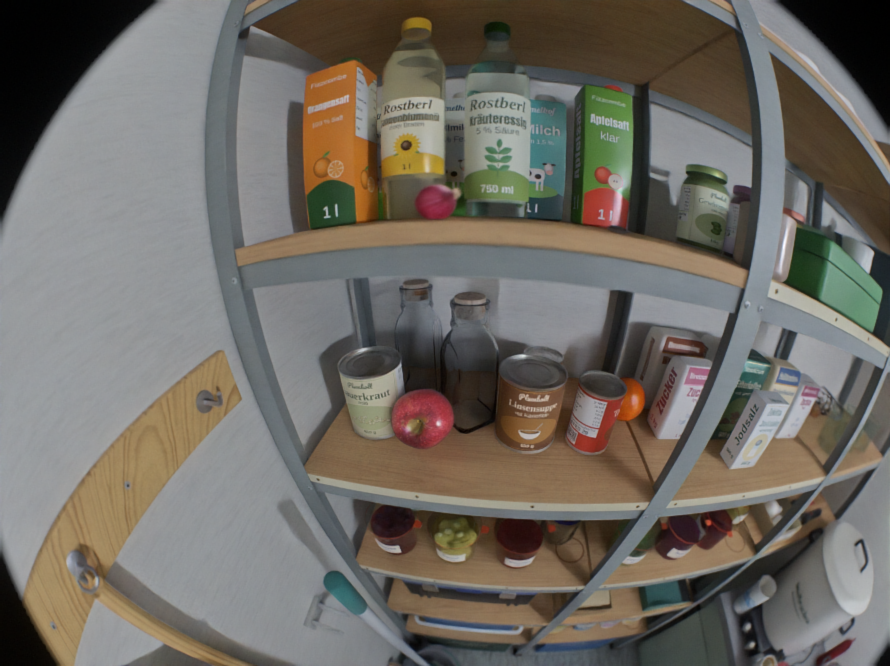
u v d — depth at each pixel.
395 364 0.444
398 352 0.469
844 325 0.165
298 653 0.360
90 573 0.064
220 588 0.238
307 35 0.158
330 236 0.219
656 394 0.473
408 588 0.791
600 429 0.413
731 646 0.442
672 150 0.360
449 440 0.473
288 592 0.381
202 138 0.159
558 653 1.142
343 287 0.569
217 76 0.111
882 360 0.153
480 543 0.637
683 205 0.339
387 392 0.436
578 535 0.642
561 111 0.284
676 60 0.167
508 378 0.412
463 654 1.170
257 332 0.303
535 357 0.465
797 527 0.445
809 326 0.188
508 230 0.206
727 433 0.433
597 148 0.303
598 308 0.562
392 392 0.444
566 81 0.317
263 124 0.237
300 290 0.428
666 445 0.449
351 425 0.498
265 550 0.345
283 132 0.280
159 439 0.182
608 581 0.531
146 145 0.095
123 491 0.130
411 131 0.246
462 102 0.293
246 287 0.252
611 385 0.413
